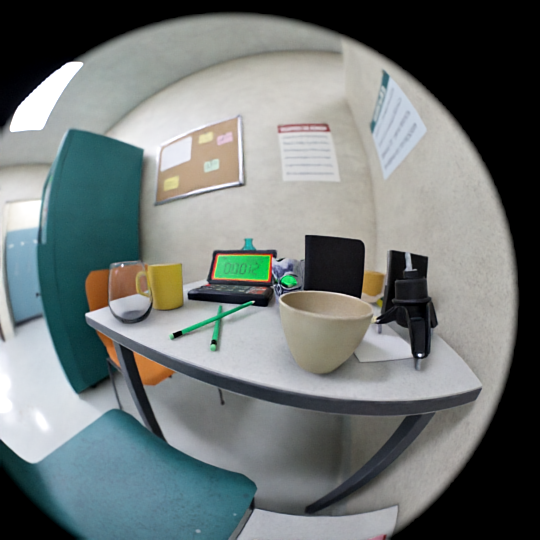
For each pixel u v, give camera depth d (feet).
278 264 1.068
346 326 0.390
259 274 1.668
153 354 0.717
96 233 2.928
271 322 0.990
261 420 2.729
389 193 1.397
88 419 2.170
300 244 2.726
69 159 1.723
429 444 0.309
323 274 0.753
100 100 2.064
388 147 0.980
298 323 0.463
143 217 4.037
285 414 2.814
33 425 1.248
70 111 1.662
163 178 3.458
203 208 3.289
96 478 0.515
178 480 0.712
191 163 3.083
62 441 1.391
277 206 2.719
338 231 2.404
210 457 1.980
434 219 0.651
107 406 2.665
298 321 0.462
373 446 1.044
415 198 0.857
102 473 0.582
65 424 1.790
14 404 1.287
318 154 2.143
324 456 1.766
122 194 3.273
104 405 2.666
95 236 2.921
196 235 3.496
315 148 2.123
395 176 1.109
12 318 4.654
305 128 2.043
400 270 0.796
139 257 4.390
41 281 1.938
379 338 0.688
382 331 0.752
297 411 2.847
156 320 1.023
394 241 1.512
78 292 2.738
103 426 0.996
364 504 0.459
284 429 2.471
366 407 0.367
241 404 3.157
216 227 3.274
